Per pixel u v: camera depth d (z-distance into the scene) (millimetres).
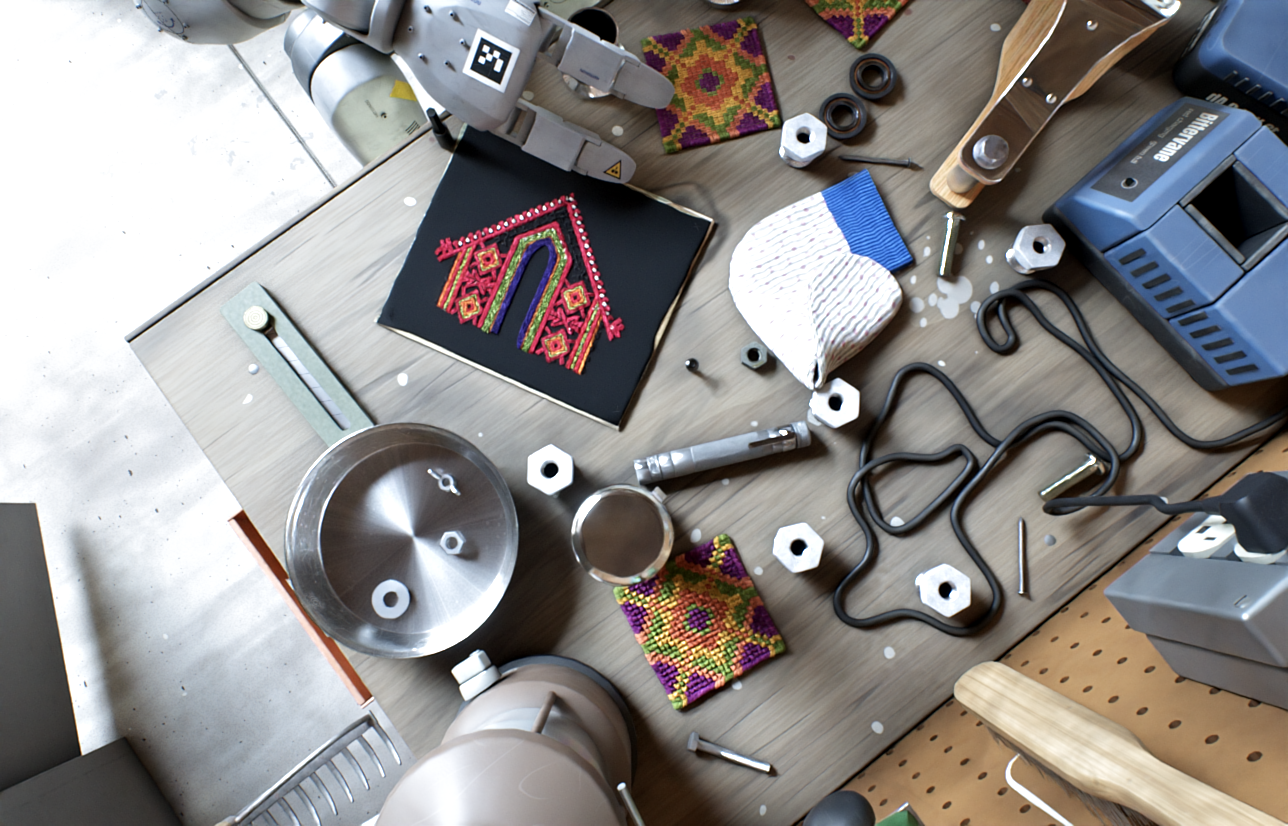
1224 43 570
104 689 1438
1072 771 335
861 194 603
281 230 607
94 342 1511
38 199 1543
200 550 1466
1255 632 329
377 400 592
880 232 602
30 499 1477
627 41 625
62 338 1512
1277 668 336
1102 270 584
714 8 628
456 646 572
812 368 560
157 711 1433
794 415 591
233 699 1436
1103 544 580
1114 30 497
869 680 569
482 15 512
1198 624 363
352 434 547
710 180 612
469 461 575
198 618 1452
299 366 591
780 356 580
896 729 565
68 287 1523
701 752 563
